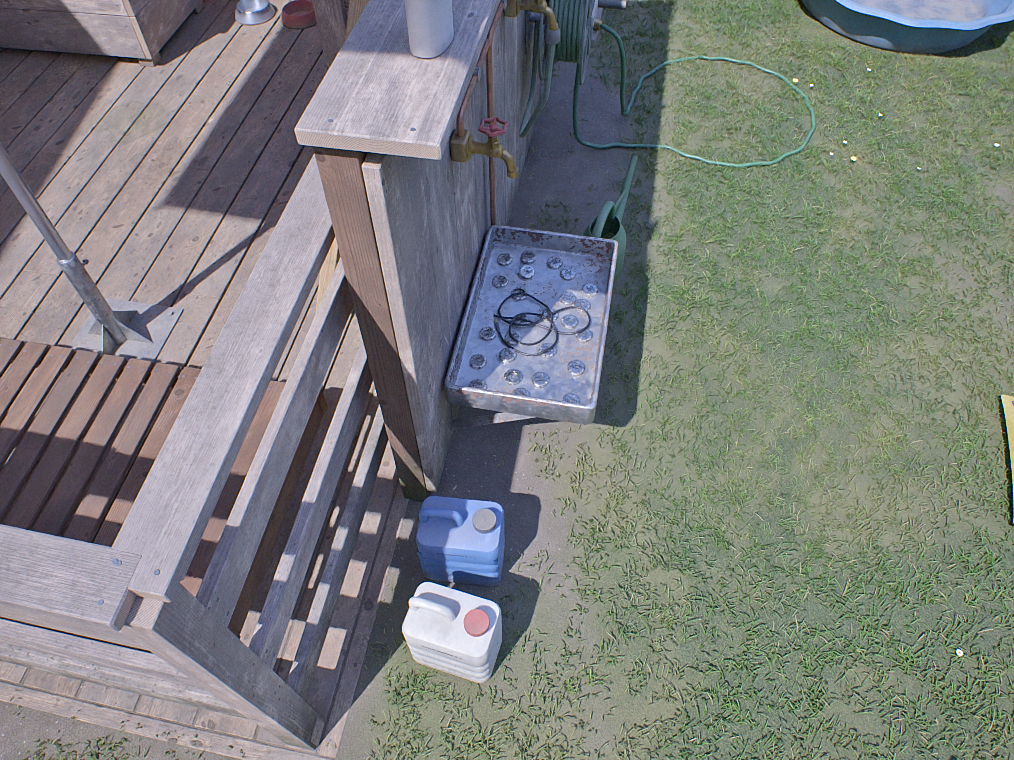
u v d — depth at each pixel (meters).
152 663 1.295
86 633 1.127
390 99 1.064
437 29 1.091
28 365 1.871
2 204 2.698
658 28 3.347
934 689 1.710
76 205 2.690
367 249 1.230
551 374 1.843
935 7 3.500
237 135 2.918
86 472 1.693
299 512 1.465
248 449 1.730
